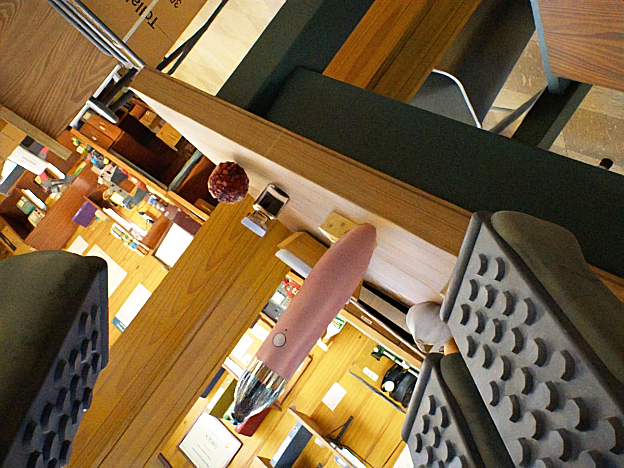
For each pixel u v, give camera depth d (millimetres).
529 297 65
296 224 788
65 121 2187
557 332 59
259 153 496
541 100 1195
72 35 2084
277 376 428
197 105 565
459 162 483
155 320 934
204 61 3446
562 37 995
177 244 4940
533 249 71
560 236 75
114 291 5105
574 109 1207
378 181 426
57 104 2143
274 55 624
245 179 615
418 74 1032
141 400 882
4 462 51
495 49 1183
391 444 3440
